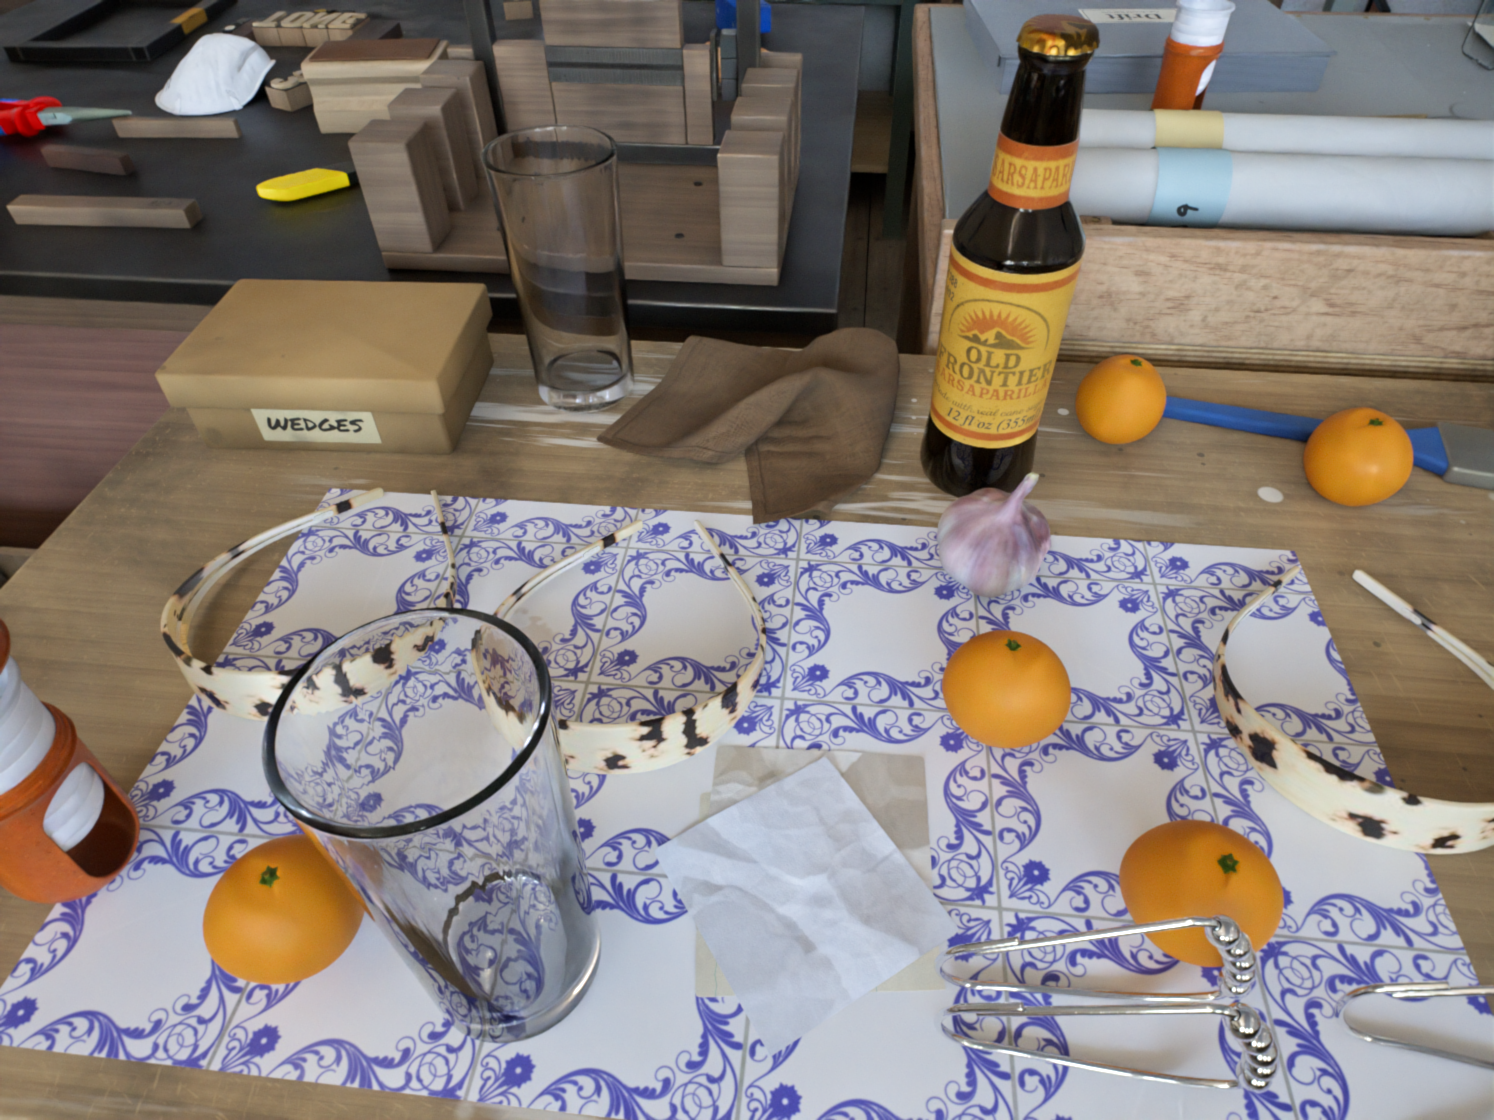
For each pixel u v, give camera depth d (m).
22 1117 0.311
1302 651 0.445
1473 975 0.338
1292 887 0.362
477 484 0.539
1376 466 0.485
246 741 0.414
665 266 0.695
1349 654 0.444
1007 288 0.430
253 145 0.898
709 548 0.494
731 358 0.605
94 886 0.356
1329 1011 0.330
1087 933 0.301
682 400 0.593
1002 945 0.309
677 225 0.738
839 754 0.406
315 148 0.891
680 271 0.696
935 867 0.369
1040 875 0.366
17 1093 0.316
